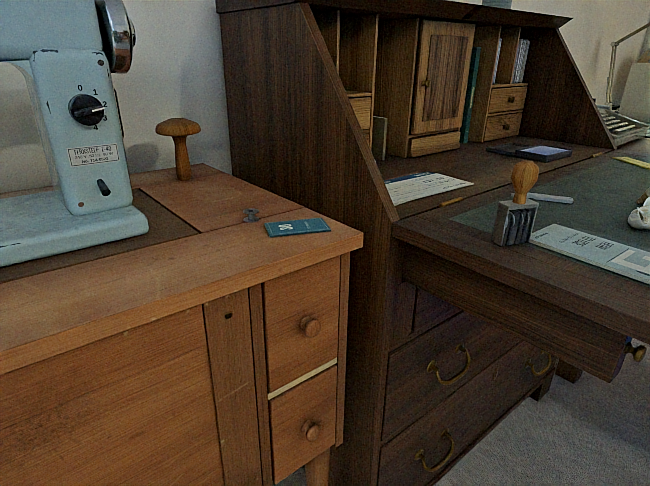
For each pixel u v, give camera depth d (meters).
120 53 0.457
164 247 0.461
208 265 0.423
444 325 0.735
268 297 0.460
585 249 0.468
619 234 0.523
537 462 1.086
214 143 0.846
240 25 0.710
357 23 0.765
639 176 0.780
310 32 0.580
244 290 0.434
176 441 0.446
